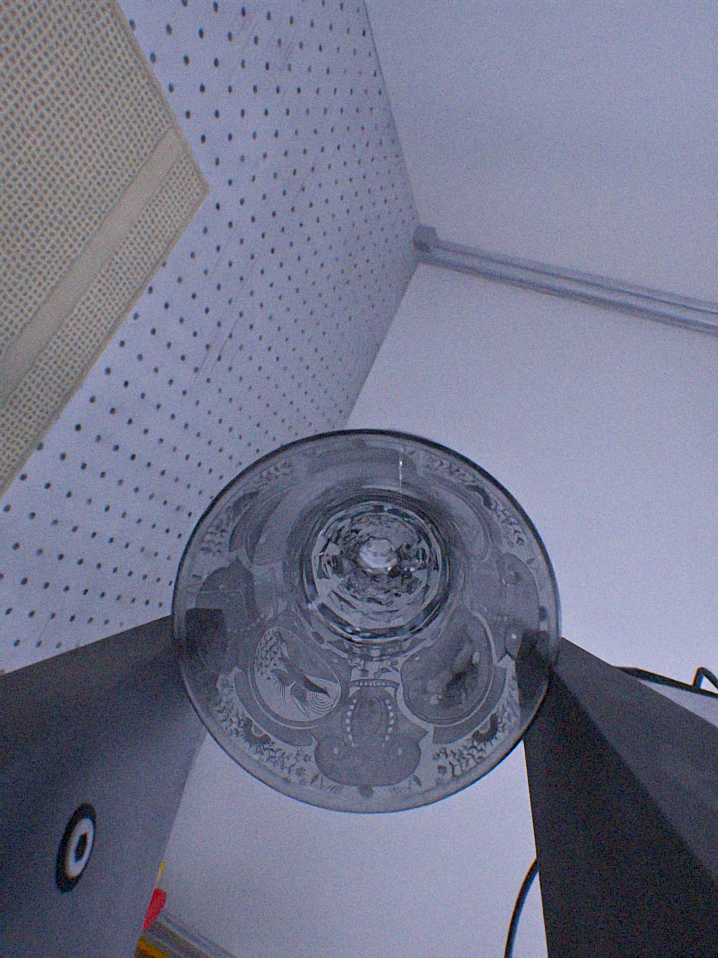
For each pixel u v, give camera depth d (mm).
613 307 943
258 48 552
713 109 620
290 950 824
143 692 86
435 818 826
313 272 760
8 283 414
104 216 463
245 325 671
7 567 495
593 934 70
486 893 791
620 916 63
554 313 972
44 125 400
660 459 881
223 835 880
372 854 832
